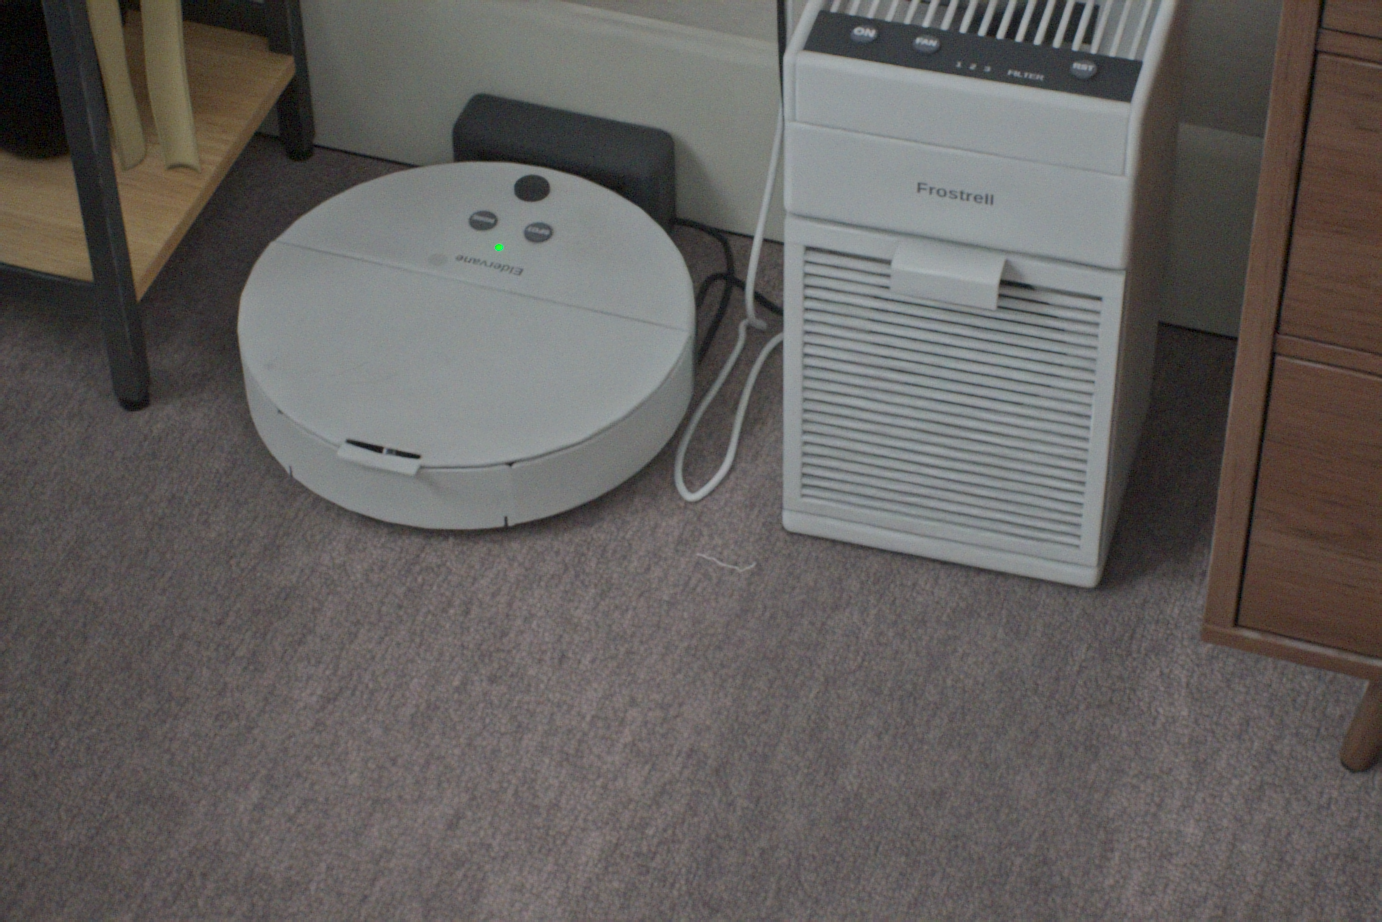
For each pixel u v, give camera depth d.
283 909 2.251
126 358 2.549
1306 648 2.177
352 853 2.283
